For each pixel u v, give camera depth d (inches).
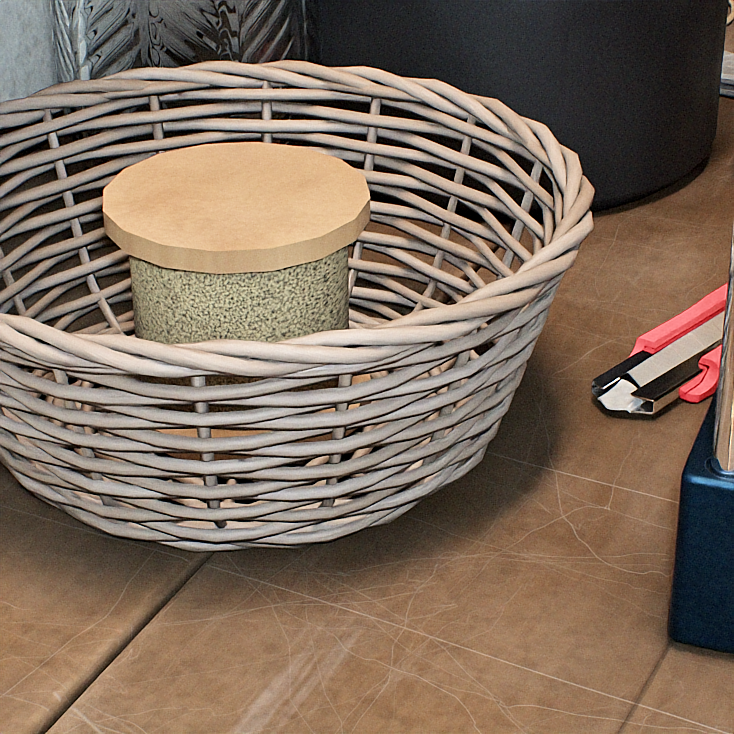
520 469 19.27
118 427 16.62
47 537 18.28
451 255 21.21
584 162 24.07
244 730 15.77
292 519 17.48
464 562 17.85
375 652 16.66
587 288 22.82
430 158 21.27
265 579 17.64
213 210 18.48
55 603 17.34
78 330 21.99
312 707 16.02
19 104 20.71
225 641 16.82
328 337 15.93
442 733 15.71
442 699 16.09
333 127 21.76
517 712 15.94
